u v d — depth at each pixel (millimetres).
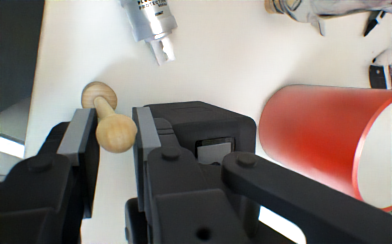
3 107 344
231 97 214
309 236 50
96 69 169
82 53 164
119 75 176
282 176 60
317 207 51
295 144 186
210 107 170
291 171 62
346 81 264
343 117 157
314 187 57
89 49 166
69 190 56
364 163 207
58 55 159
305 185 57
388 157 195
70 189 57
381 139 202
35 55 508
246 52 211
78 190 65
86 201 72
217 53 201
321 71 248
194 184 55
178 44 188
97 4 162
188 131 124
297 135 184
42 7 501
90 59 167
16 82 392
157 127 93
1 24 285
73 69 164
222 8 196
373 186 189
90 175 76
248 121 137
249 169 62
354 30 255
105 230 194
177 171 59
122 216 197
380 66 252
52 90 162
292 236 278
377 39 270
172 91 193
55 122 166
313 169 176
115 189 190
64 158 61
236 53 208
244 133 135
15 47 355
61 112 166
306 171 186
